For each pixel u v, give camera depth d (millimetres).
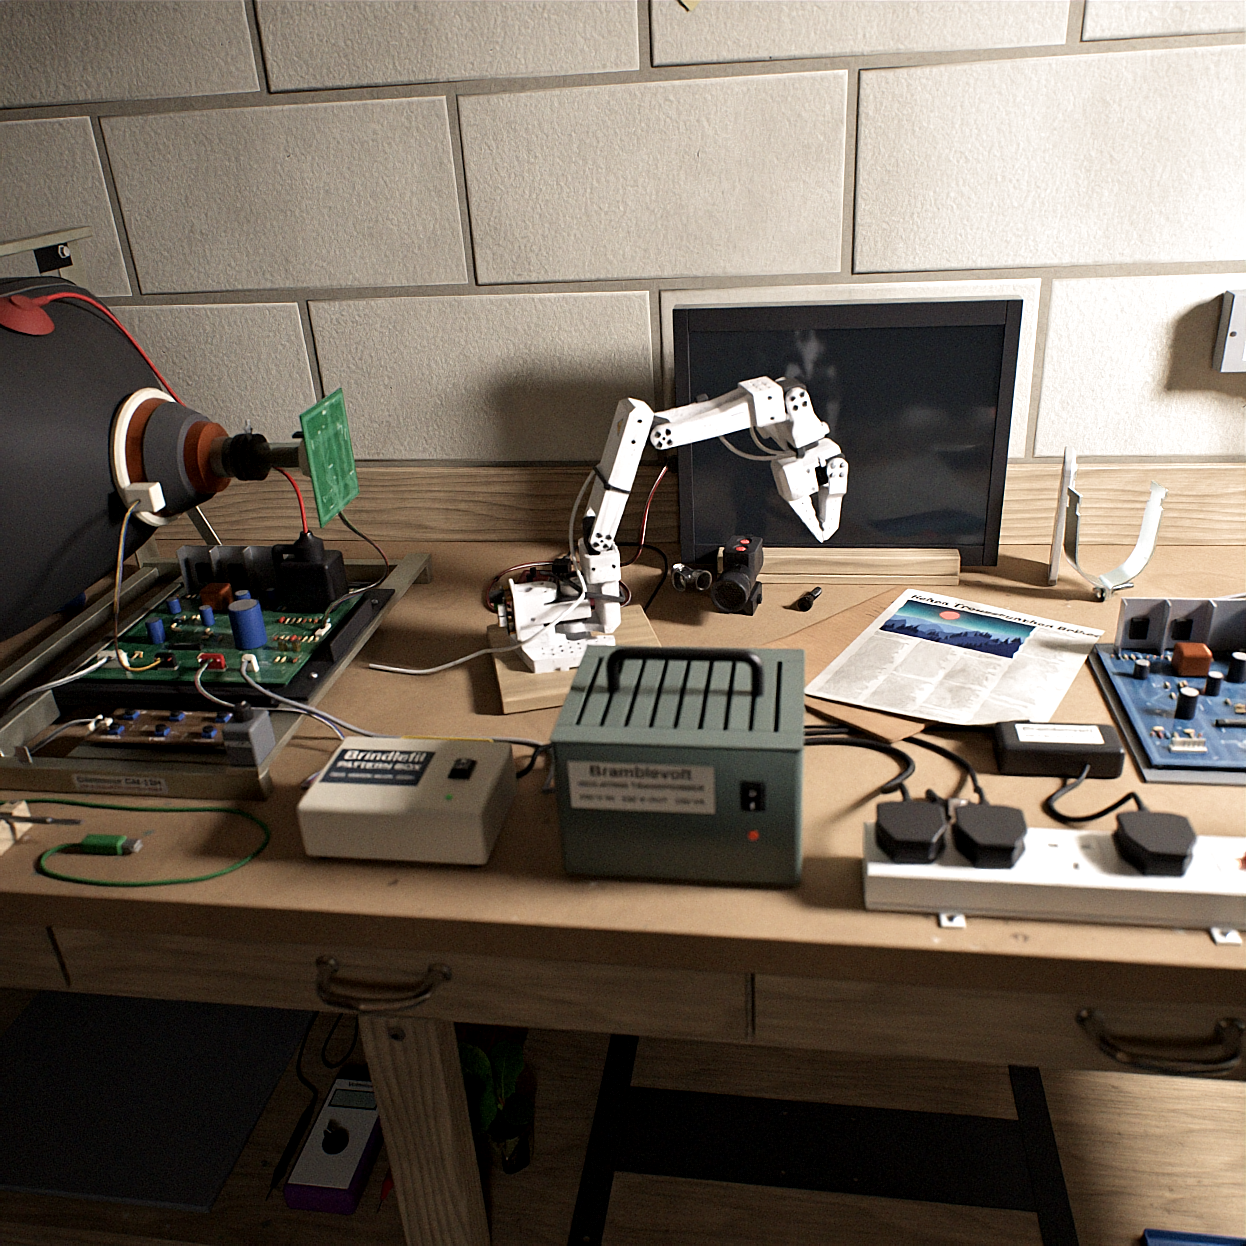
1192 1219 1094
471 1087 1176
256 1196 1175
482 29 1223
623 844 818
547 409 1408
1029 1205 1115
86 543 1047
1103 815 856
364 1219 1144
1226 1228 1084
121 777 968
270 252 1372
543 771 976
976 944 755
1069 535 1193
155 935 921
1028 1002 814
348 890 843
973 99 1182
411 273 1357
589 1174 1174
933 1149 1179
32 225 1402
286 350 1425
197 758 974
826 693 1060
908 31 1164
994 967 754
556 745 788
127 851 897
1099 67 1152
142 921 859
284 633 1156
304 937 840
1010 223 1231
